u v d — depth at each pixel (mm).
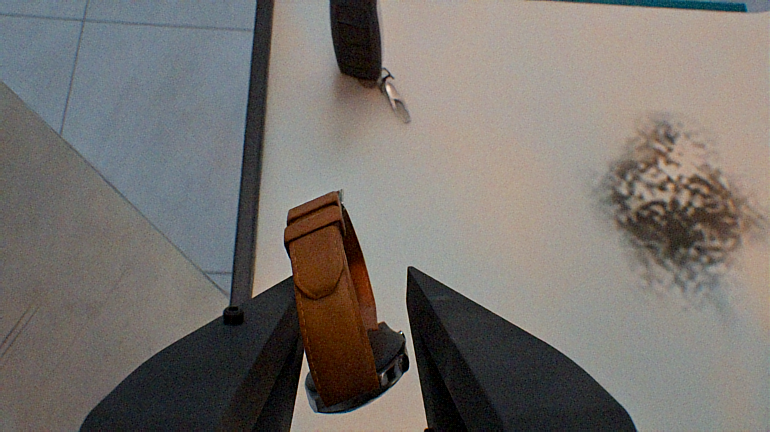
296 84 350
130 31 1520
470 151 344
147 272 360
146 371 83
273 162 332
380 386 124
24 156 379
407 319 308
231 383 82
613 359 309
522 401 76
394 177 335
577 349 309
